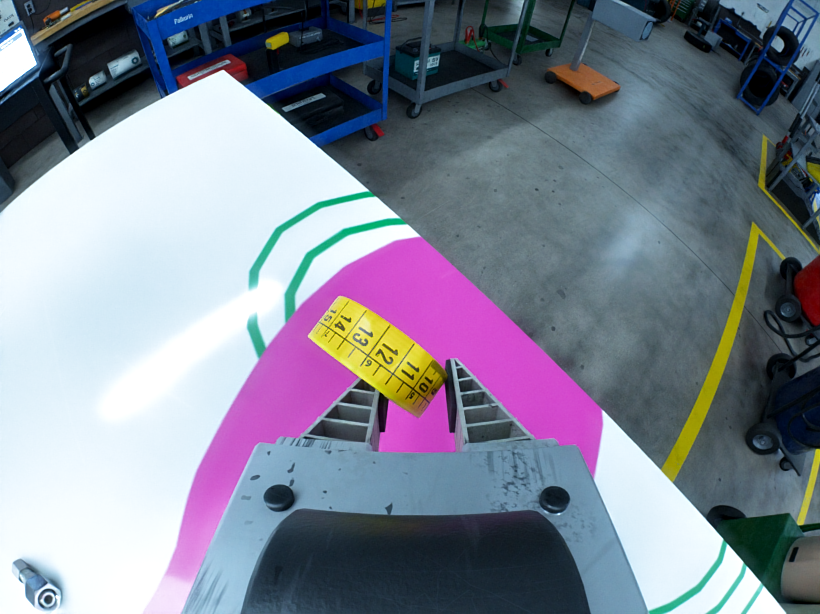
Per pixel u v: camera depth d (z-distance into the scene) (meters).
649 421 1.100
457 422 0.117
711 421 1.102
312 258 0.284
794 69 5.184
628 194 1.732
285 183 0.326
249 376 0.231
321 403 0.228
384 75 1.397
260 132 0.368
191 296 0.257
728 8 5.667
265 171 0.334
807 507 0.854
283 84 1.113
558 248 1.461
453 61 2.052
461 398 0.124
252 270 0.274
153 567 0.153
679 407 1.131
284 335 0.249
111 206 0.301
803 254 1.786
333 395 0.231
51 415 0.188
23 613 0.088
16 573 0.098
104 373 0.215
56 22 1.070
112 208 0.299
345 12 2.788
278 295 0.265
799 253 1.779
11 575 0.103
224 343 0.241
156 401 0.212
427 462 0.071
